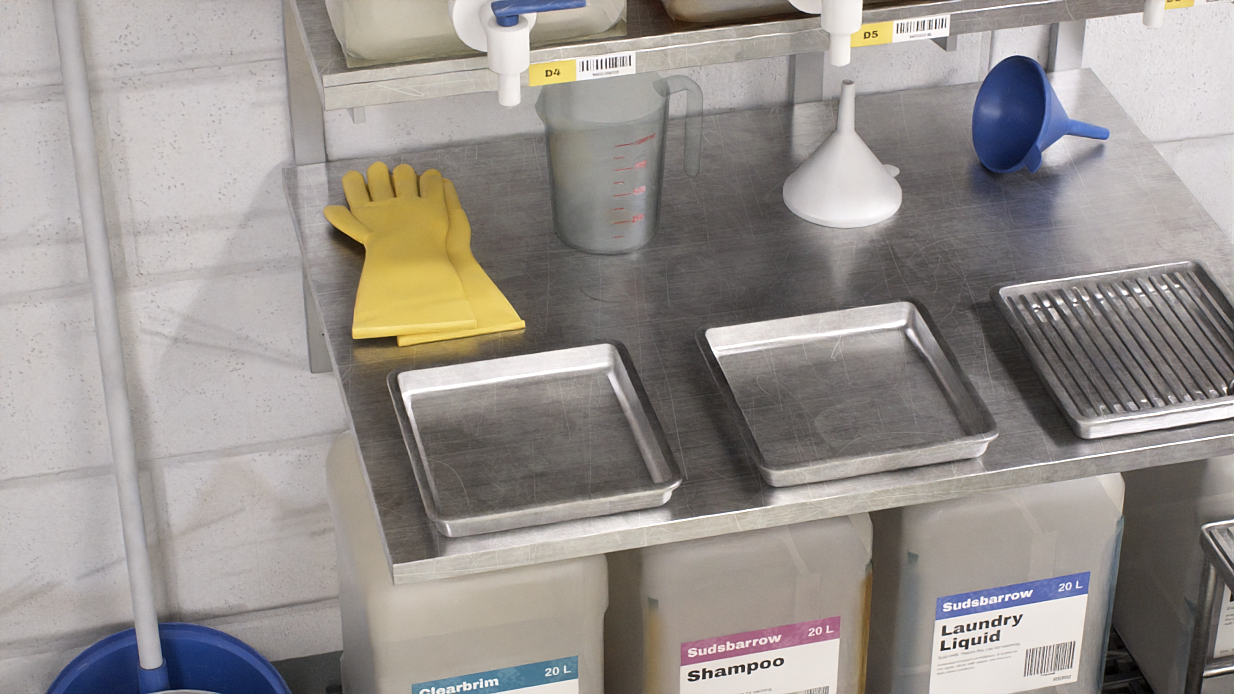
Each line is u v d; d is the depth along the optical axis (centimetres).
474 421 229.5
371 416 230.8
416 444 222.8
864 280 248.4
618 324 242.4
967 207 259.0
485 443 226.9
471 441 227.2
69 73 248.5
